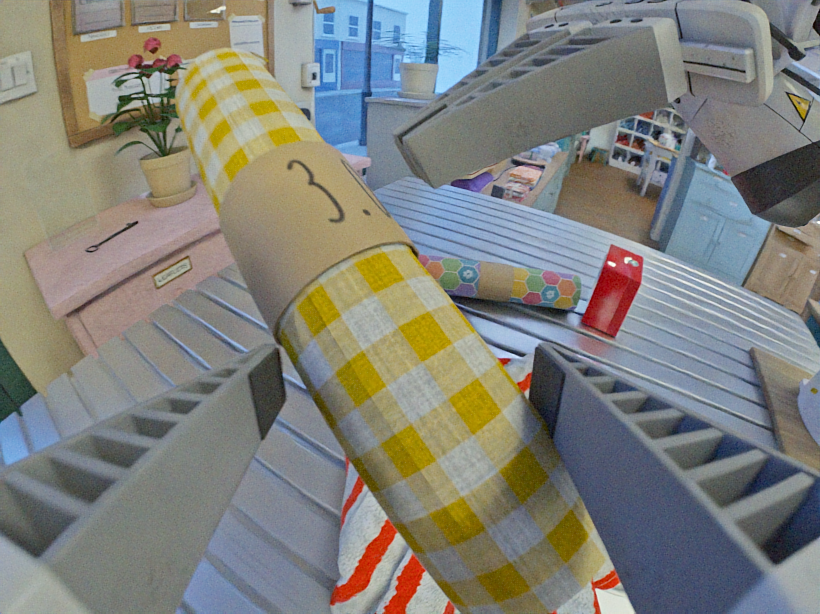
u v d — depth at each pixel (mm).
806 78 1324
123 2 418
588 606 159
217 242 596
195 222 539
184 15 553
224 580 188
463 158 99
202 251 572
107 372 337
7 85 302
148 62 544
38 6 278
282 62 878
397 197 785
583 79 80
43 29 314
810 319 673
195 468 51
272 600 183
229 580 196
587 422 62
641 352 408
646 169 5405
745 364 393
